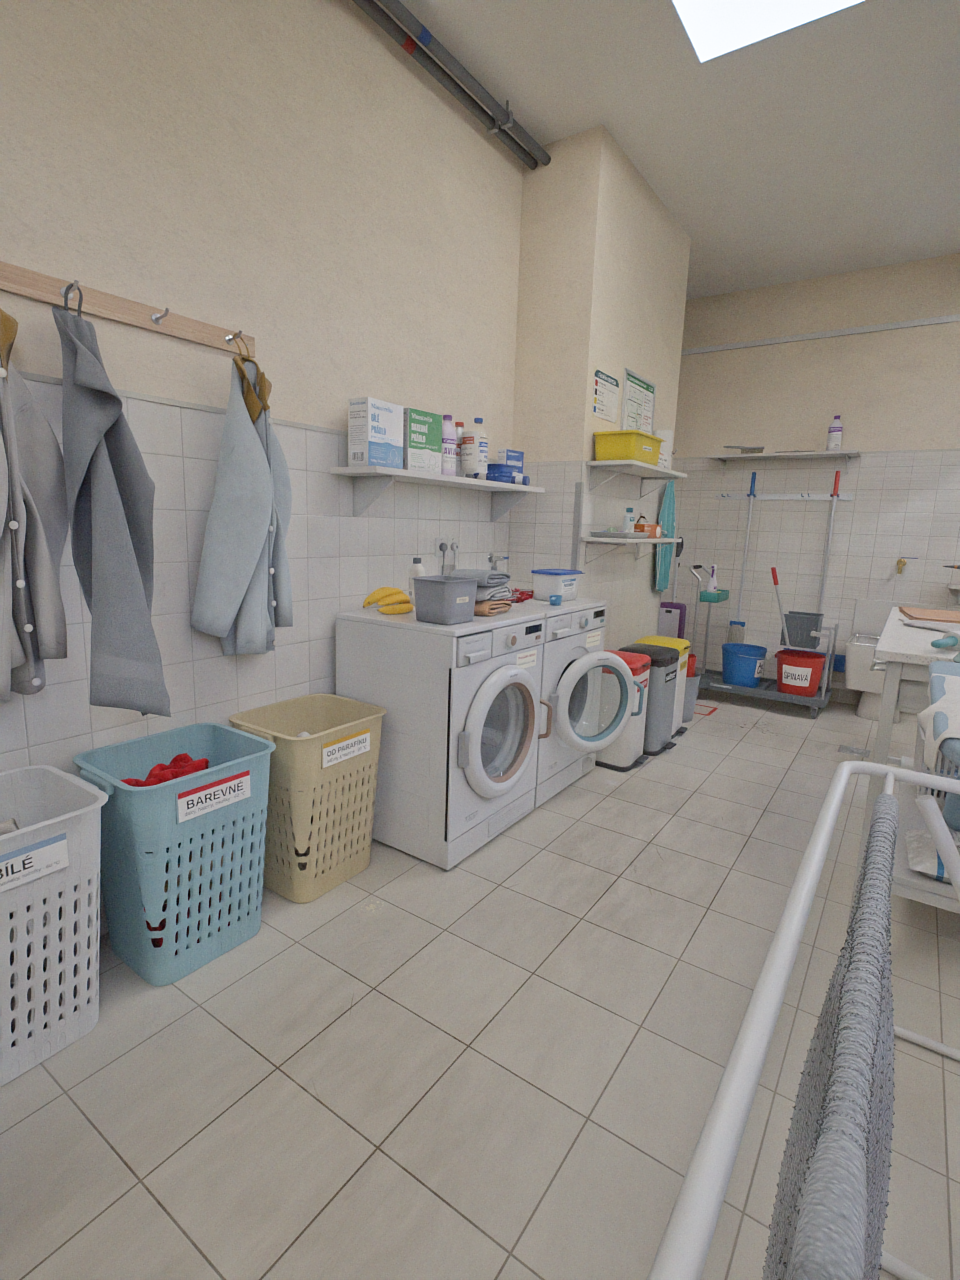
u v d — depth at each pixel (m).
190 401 1.806
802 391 4.440
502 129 2.687
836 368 4.307
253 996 1.582
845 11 2.071
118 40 1.543
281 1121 1.257
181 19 1.655
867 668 4.033
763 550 4.716
